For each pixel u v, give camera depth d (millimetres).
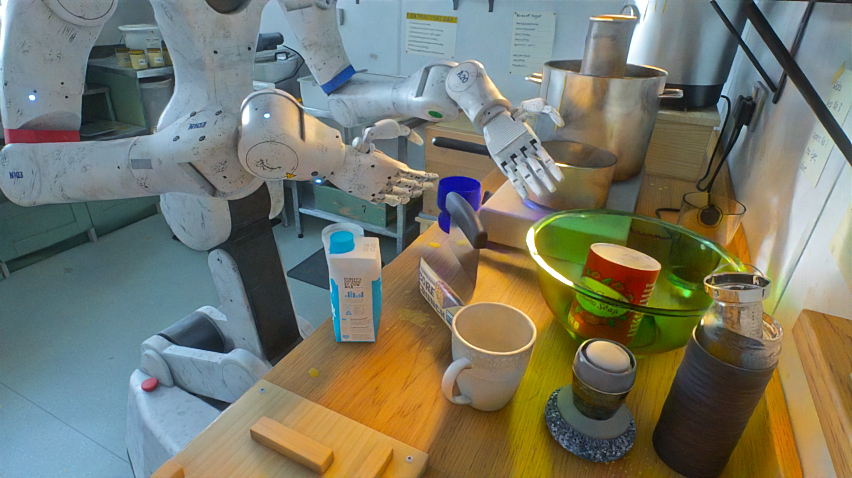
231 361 1080
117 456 1488
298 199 2675
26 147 639
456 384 589
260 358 1080
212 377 1160
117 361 1852
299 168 585
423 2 2484
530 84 2412
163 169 583
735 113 1068
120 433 1563
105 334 1987
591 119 944
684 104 1218
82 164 621
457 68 863
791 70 345
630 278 581
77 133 713
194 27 763
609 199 940
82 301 2180
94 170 617
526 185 900
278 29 2952
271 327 1085
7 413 1616
